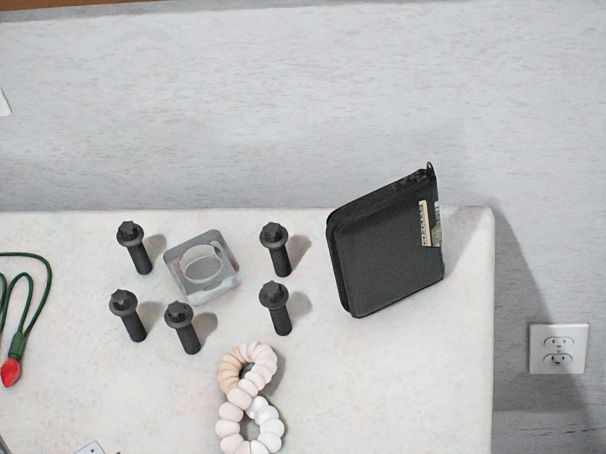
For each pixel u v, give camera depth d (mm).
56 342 1190
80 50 1129
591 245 1301
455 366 1115
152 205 1314
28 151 1258
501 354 1497
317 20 1073
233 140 1216
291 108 1170
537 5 1033
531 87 1115
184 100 1174
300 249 1216
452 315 1147
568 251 1314
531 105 1135
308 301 1179
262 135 1206
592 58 1077
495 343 1477
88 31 1108
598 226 1273
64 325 1201
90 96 1181
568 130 1157
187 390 1139
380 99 1148
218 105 1176
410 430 1084
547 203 1250
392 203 1046
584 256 1318
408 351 1131
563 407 1594
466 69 1105
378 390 1112
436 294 1163
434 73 1113
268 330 1166
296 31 1086
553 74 1098
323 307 1172
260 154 1229
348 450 1081
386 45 1090
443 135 1181
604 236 1286
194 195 1293
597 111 1132
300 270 1201
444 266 1157
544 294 1384
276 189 1273
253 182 1267
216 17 1081
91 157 1257
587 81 1101
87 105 1192
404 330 1145
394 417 1094
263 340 1160
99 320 1199
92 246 1254
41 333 1199
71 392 1154
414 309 1157
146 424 1124
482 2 1037
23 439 1131
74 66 1148
